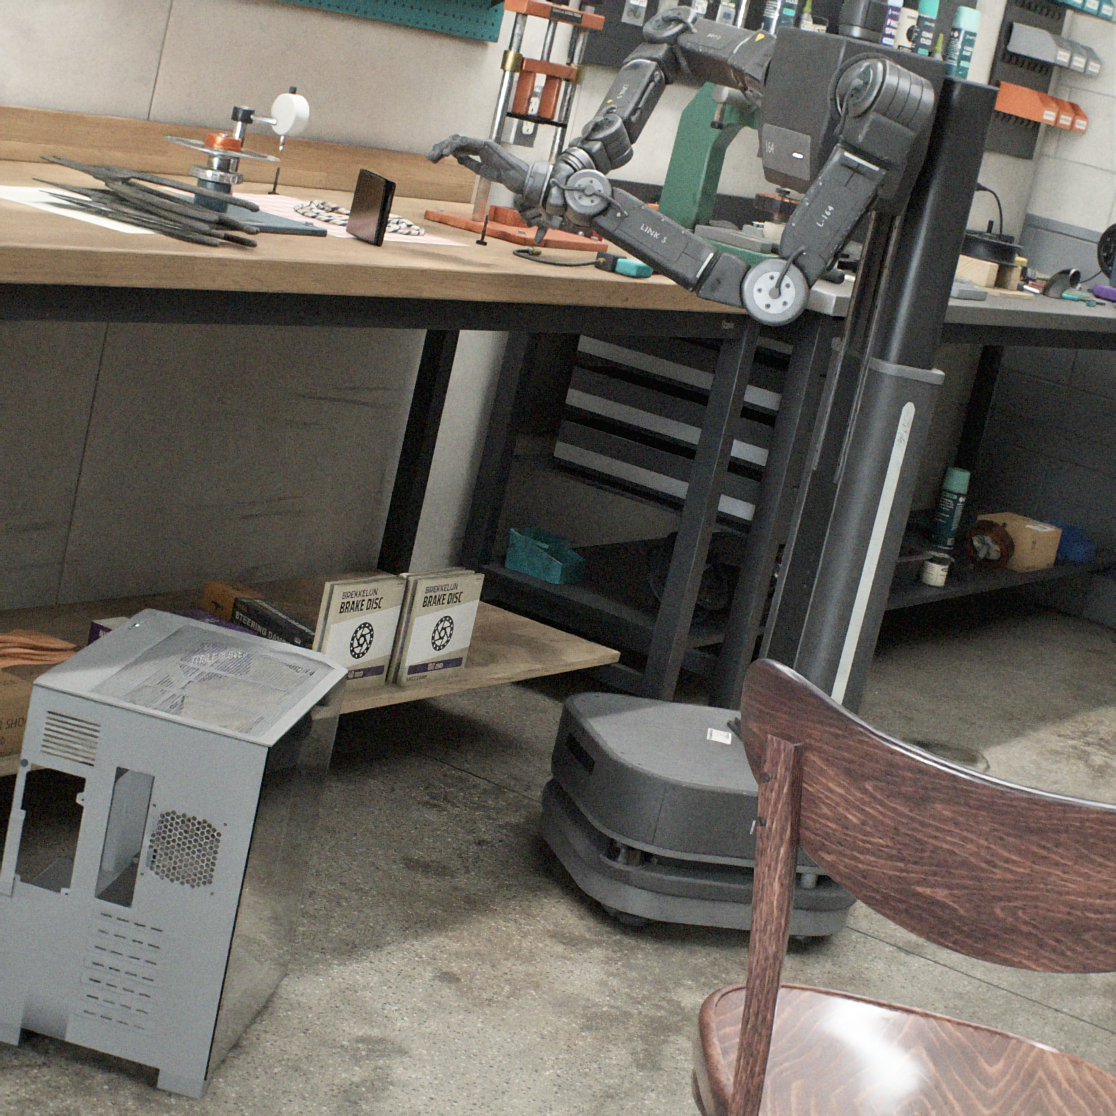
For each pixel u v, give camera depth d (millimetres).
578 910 3689
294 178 4118
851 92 3361
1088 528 6846
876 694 5449
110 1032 2785
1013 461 6953
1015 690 5792
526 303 3616
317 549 4527
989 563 6068
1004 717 5499
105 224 3004
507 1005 3268
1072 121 6563
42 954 2781
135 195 3036
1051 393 6879
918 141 3492
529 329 3644
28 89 3566
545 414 5050
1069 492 6869
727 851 3603
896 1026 2197
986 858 1744
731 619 4565
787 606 3799
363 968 3284
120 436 3977
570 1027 3241
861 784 1769
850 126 3375
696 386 4642
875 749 1753
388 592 3811
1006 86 6402
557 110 4754
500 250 3782
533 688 4871
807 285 3403
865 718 5216
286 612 3958
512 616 4508
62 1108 2683
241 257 2985
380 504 4653
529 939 3526
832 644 3685
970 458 6849
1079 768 5192
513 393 4786
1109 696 5954
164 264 2870
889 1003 2238
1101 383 6798
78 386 3857
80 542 3971
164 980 2764
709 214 4608
